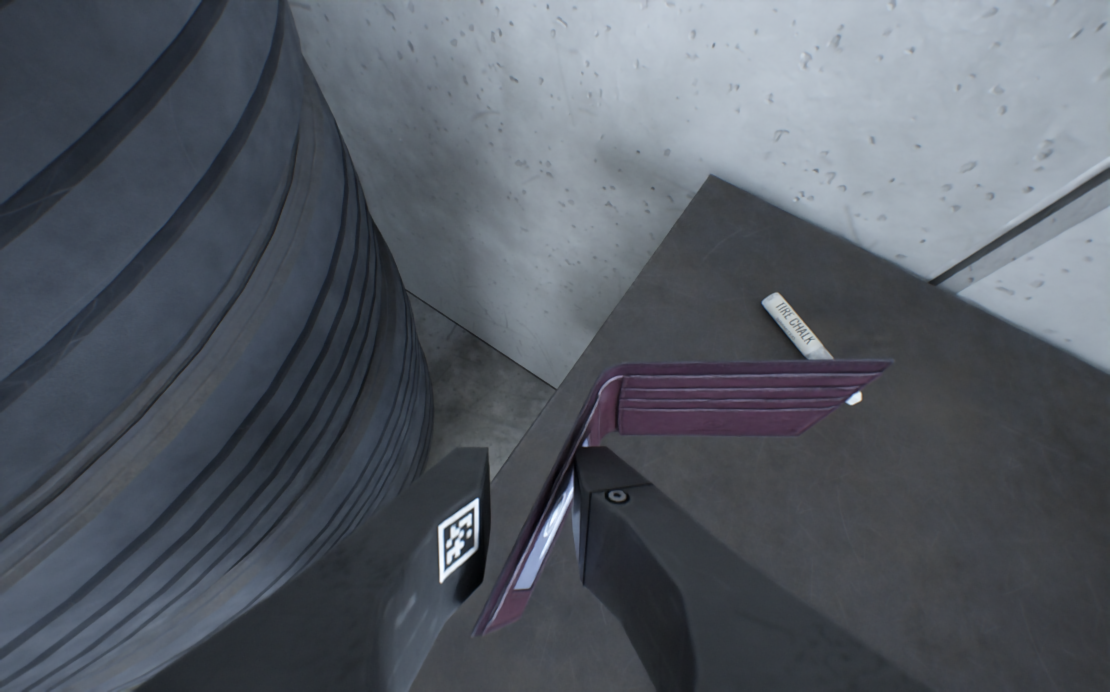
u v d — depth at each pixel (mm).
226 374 344
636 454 313
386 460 729
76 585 312
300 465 497
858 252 410
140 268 249
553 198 659
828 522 301
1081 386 362
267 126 327
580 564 102
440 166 766
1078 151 307
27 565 279
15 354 207
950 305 390
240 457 388
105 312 239
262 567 543
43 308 210
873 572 289
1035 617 284
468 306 1176
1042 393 357
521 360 1249
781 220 421
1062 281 369
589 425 115
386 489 806
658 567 74
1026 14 275
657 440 318
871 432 332
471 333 1336
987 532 305
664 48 412
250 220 324
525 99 551
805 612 63
